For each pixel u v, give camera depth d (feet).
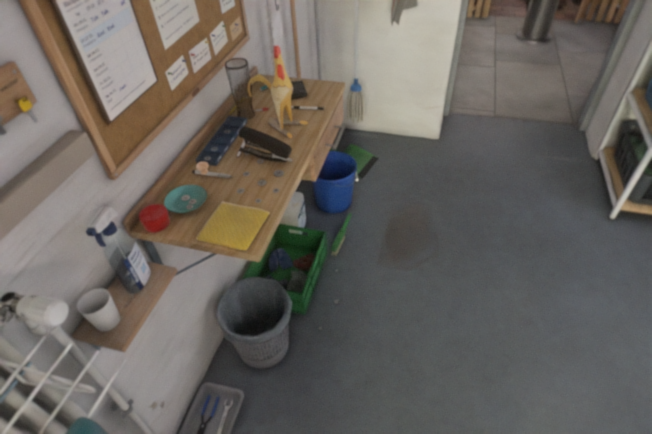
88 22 3.112
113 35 3.360
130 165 3.912
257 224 3.923
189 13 4.321
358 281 7.123
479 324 6.478
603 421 5.443
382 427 5.487
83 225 3.490
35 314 2.484
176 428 5.537
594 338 6.250
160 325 4.817
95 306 3.559
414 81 9.103
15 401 2.560
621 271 7.074
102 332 3.530
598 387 5.747
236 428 5.543
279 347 5.869
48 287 3.248
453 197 8.482
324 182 7.685
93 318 3.360
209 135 5.033
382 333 6.430
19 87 2.712
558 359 6.044
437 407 5.639
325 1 8.443
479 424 5.471
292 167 4.549
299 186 8.885
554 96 11.032
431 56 8.644
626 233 7.655
